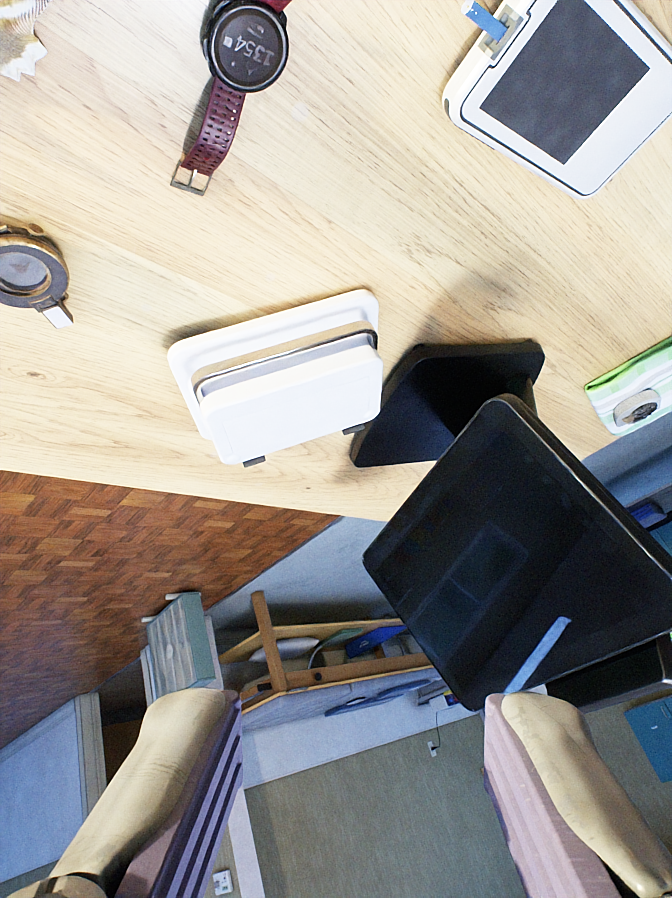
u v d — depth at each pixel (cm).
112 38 31.7
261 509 261.0
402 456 82.1
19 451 59.0
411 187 46.1
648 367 83.9
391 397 67.8
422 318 60.6
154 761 6.9
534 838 6.2
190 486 75.5
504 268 57.8
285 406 54.7
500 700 8.3
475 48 37.2
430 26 36.2
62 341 48.6
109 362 52.3
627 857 5.5
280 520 277.7
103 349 50.7
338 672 366.2
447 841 435.4
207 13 32.0
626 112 43.1
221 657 368.4
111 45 31.9
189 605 311.1
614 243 59.8
